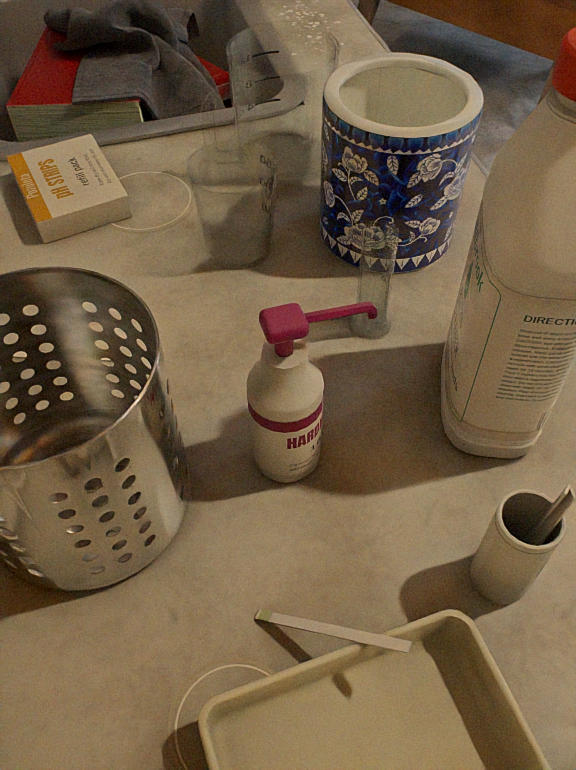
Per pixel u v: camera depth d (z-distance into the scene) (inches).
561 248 12.24
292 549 15.81
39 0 33.15
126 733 13.49
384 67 20.24
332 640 14.55
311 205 23.42
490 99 92.07
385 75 20.58
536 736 13.41
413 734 13.30
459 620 13.70
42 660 14.35
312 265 21.60
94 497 12.49
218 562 15.63
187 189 24.01
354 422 17.95
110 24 27.99
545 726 13.51
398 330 19.91
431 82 20.44
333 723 13.43
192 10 32.06
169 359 19.30
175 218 23.05
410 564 15.57
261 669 14.21
